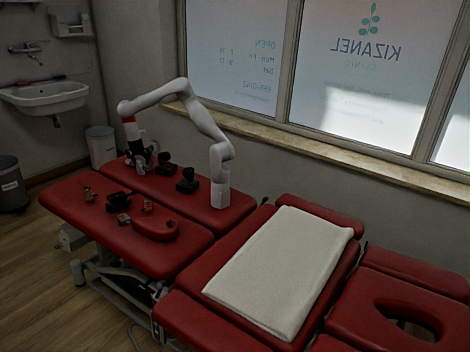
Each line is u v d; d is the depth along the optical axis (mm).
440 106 1809
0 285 1979
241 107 2594
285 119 2393
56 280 2037
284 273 1292
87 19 2735
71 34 2646
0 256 2177
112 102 3173
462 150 1858
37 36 2553
